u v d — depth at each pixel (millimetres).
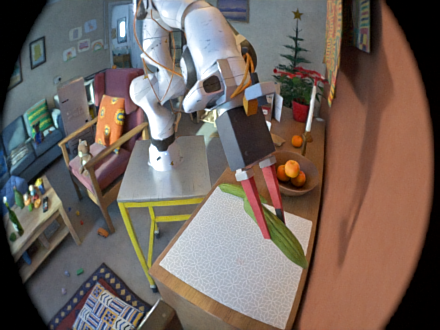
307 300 437
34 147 1888
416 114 121
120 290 1180
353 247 262
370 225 218
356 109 445
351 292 200
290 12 2492
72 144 1782
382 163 220
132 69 1552
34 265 976
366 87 352
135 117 1680
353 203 335
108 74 1715
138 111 1651
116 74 1653
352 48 535
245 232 651
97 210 1761
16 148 1690
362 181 307
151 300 1171
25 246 861
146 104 798
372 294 139
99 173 1468
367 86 343
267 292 487
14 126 1725
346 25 535
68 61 2604
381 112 245
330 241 439
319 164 945
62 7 1985
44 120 2163
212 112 3350
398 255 115
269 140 359
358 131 399
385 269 133
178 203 851
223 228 665
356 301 172
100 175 1454
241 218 698
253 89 291
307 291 484
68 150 2629
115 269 1316
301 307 467
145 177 918
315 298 372
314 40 2516
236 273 538
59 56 2379
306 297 464
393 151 184
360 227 258
